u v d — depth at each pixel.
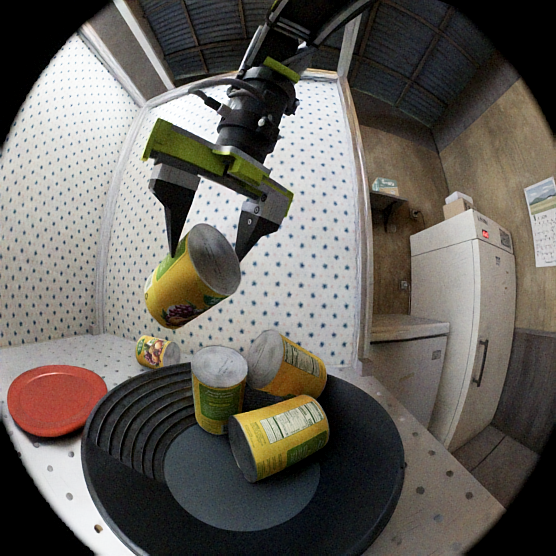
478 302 0.615
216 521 0.086
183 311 0.181
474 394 0.583
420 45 0.516
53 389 0.123
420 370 0.713
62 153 0.231
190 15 0.560
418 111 1.315
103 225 0.540
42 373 0.127
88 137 0.330
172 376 0.265
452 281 0.839
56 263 0.317
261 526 0.089
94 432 0.083
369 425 0.173
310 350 0.525
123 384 0.176
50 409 0.084
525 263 0.490
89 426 0.081
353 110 0.504
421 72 0.811
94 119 0.318
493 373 0.582
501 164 0.555
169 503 0.084
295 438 0.163
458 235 0.768
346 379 0.432
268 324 0.532
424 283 1.133
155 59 0.341
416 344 0.718
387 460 0.108
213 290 0.163
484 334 0.595
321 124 0.547
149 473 0.107
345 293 0.526
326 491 0.123
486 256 0.608
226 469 0.160
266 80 0.125
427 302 1.089
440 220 1.348
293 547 0.052
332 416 0.230
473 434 0.567
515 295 0.594
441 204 1.353
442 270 0.935
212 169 0.150
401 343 0.720
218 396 0.197
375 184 1.241
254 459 0.134
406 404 0.708
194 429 0.221
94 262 0.519
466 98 0.630
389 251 1.346
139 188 0.571
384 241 1.348
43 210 0.219
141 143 0.583
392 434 0.133
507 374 0.565
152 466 0.121
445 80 0.700
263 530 0.084
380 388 0.365
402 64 0.858
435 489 0.083
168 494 0.097
